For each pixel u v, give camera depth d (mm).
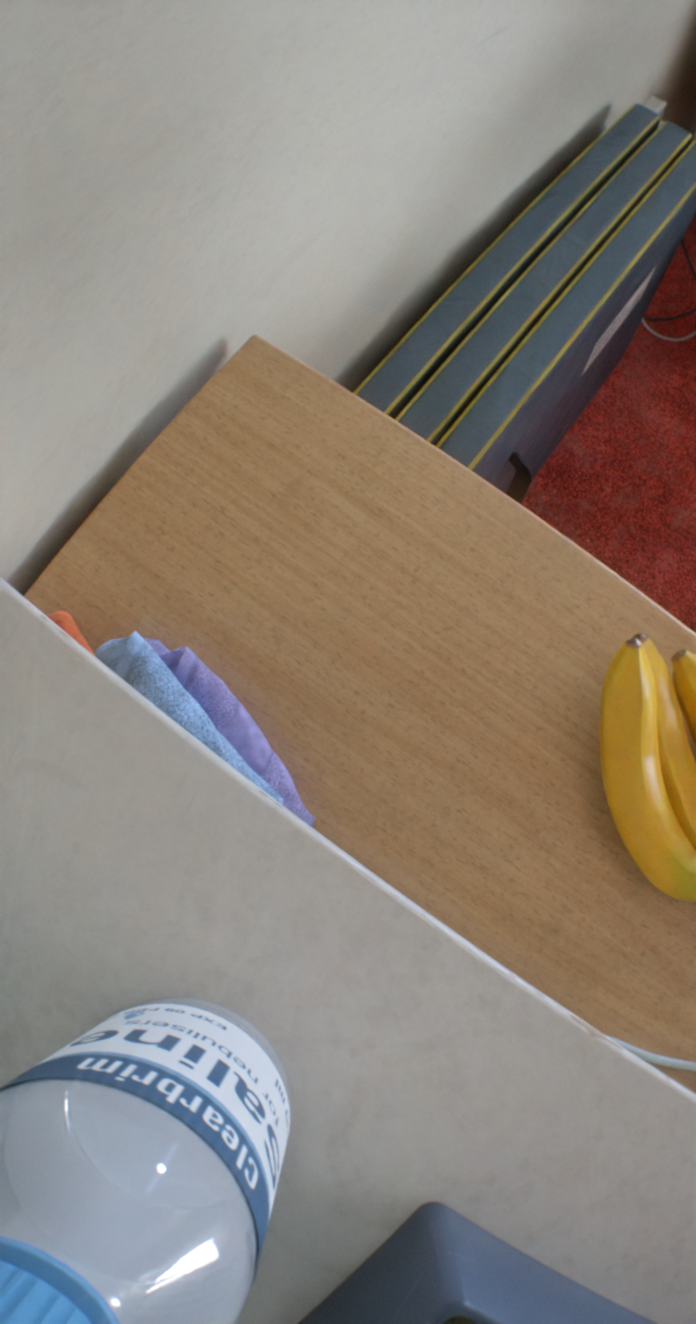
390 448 608
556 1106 164
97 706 182
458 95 656
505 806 554
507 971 171
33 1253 63
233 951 171
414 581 586
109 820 177
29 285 408
